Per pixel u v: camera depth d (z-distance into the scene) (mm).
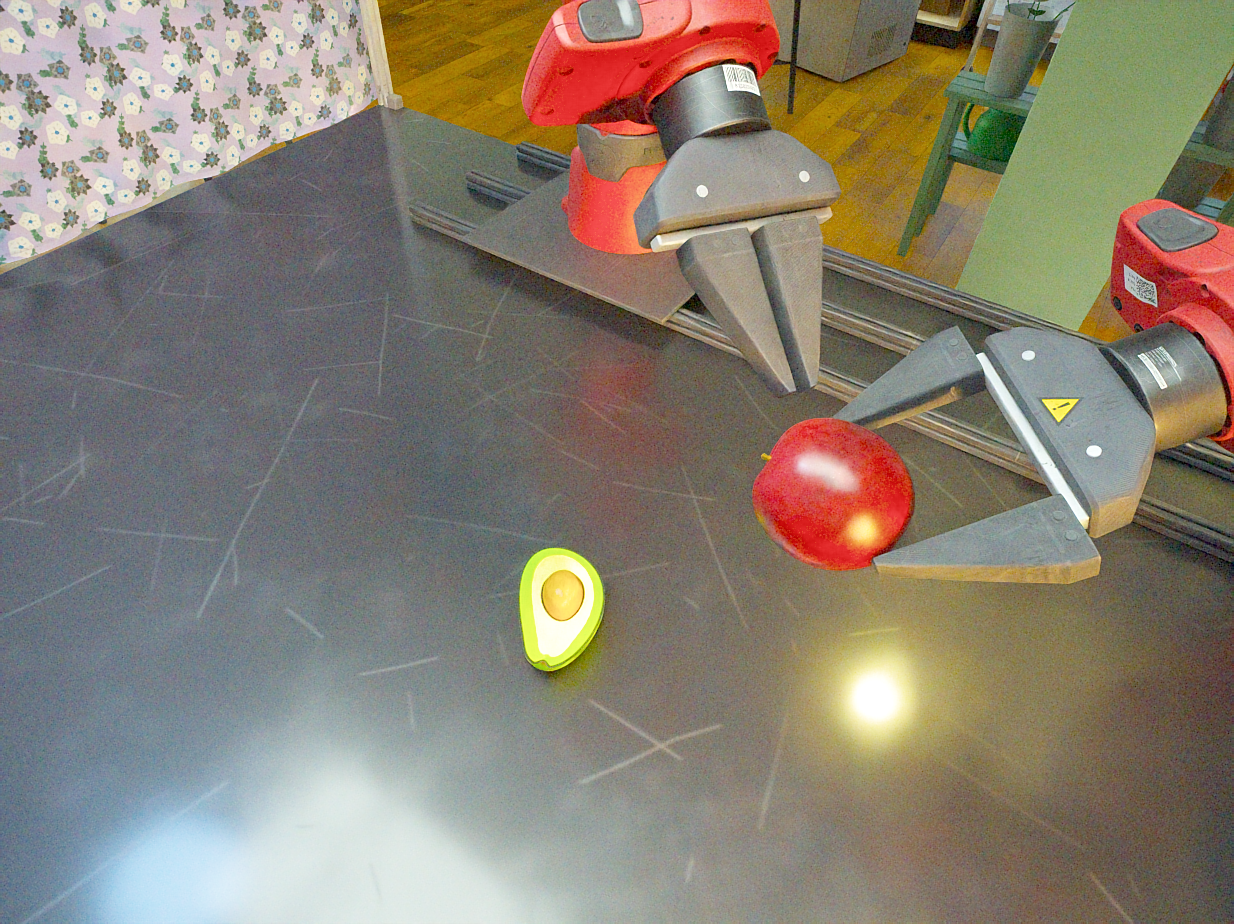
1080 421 344
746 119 370
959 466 756
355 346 851
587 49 341
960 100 2317
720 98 369
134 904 477
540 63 355
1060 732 573
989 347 386
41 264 937
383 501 702
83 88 920
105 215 1010
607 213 921
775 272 388
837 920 484
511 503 705
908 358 410
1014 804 536
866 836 518
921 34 4189
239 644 600
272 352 839
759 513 381
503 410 789
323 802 522
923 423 776
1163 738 572
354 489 711
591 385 820
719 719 571
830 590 652
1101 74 1800
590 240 950
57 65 890
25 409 767
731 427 783
